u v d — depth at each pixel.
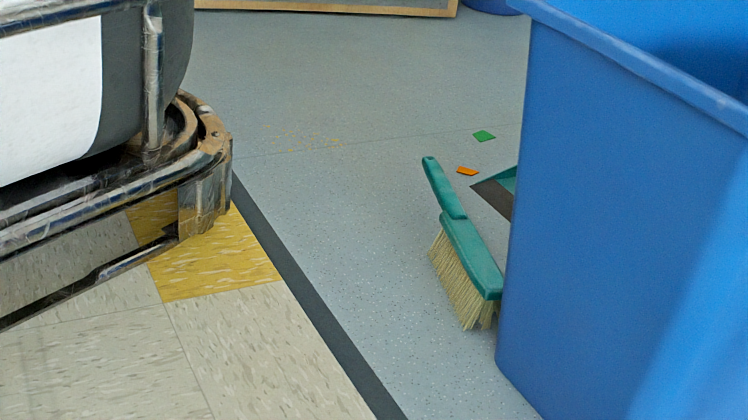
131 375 0.707
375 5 1.774
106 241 0.892
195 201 0.870
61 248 0.868
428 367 0.768
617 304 0.585
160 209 0.967
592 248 0.600
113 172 0.793
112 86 0.748
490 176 1.124
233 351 0.756
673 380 0.558
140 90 0.785
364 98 1.354
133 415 0.663
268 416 0.685
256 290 0.847
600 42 0.529
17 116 0.673
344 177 1.095
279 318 0.809
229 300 0.825
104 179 0.782
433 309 0.853
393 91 1.398
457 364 0.777
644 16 0.685
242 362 0.744
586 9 0.647
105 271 0.815
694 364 0.552
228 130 1.185
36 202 0.725
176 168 0.828
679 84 0.471
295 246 0.930
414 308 0.851
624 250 0.566
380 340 0.797
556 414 0.690
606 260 0.587
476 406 0.726
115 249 0.880
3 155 0.687
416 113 1.322
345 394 0.722
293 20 1.706
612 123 0.550
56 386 0.679
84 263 0.849
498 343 0.761
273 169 1.092
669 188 0.511
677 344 0.538
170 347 0.748
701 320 0.520
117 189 0.772
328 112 1.285
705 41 0.742
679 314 0.526
